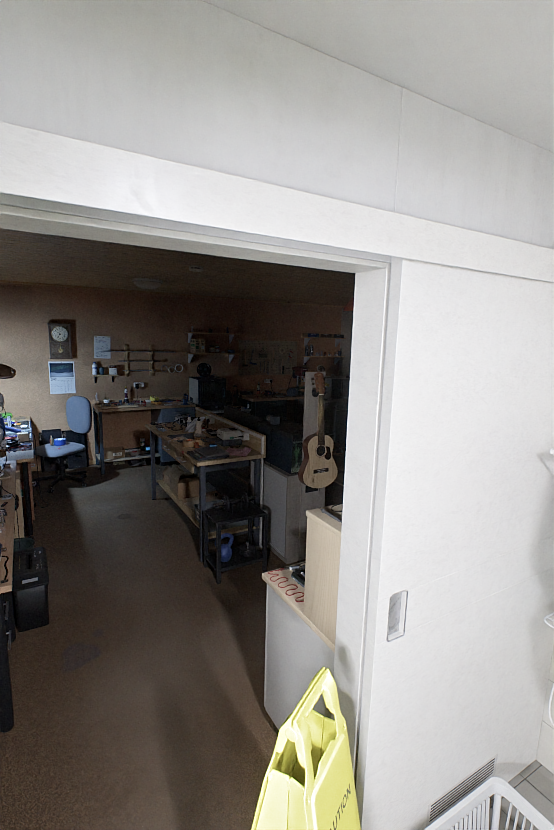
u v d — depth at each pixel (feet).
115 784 5.804
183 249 3.062
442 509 4.230
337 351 25.977
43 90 2.258
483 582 4.812
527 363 4.547
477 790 5.059
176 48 2.540
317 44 2.931
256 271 13.052
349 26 2.754
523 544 5.112
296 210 2.850
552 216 4.639
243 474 14.011
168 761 6.137
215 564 10.828
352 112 3.202
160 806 5.548
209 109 2.690
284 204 2.800
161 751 6.281
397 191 3.533
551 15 2.617
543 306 4.524
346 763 3.734
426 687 4.591
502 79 3.262
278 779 3.341
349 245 3.107
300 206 2.860
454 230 3.613
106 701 7.110
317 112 3.061
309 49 2.954
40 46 2.222
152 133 2.550
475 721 5.227
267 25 2.765
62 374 18.728
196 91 2.634
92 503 15.364
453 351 3.933
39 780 5.829
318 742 3.903
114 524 13.720
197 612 9.463
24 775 5.889
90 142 2.206
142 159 2.338
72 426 17.681
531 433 4.806
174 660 8.046
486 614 4.954
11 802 5.547
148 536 12.967
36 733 6.509
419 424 3.864
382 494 3.831
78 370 19.029
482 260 3.850
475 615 4.841
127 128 2.481
